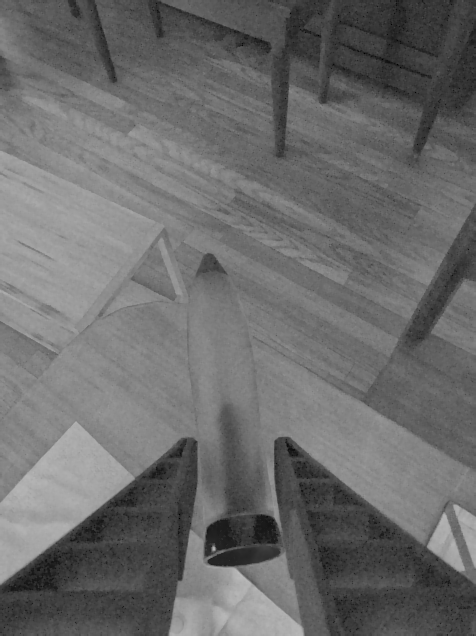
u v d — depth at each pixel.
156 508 0.109
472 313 1.261
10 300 1.336
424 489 0.380
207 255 0.204
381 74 1.577
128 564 0.094
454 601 0.080
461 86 1.456
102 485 0.394
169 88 1.687
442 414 0.707
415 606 0.080
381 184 1.457
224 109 1.628
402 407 0.715
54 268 0.938
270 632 0.345
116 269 0.929
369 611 0.080
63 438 0.413
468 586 0.082
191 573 0.363
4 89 1.732
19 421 0.422
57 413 0.423
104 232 0.968
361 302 1.292
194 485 0.145
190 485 0.132
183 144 1.571
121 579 0.094
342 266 1.343
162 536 0.097
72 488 0.395
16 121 1.660
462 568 0.352
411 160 1.470
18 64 1.786
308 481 0.123
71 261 0.942
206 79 1.696
